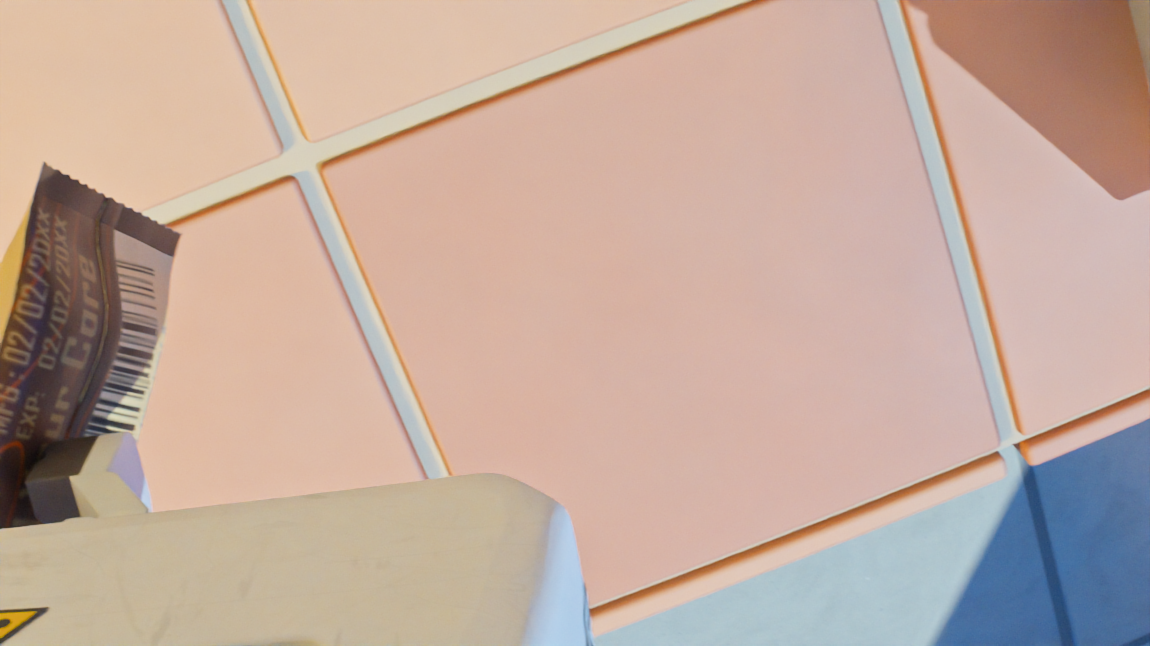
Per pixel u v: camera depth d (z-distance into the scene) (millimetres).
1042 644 1607
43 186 269
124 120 424
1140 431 1532
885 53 445
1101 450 1534
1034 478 1536
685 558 492
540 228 450
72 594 216
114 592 215
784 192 455
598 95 439
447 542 216
